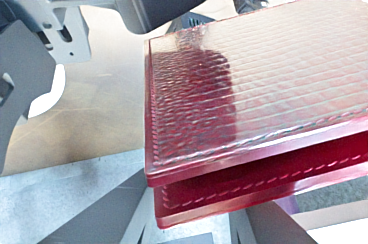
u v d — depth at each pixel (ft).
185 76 0.530
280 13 0.707
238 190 0.357
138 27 0.709
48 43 0.945
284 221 0.357
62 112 2.195
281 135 0.343
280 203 1.962
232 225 0.429
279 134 0.346
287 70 0.468
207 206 0.349
